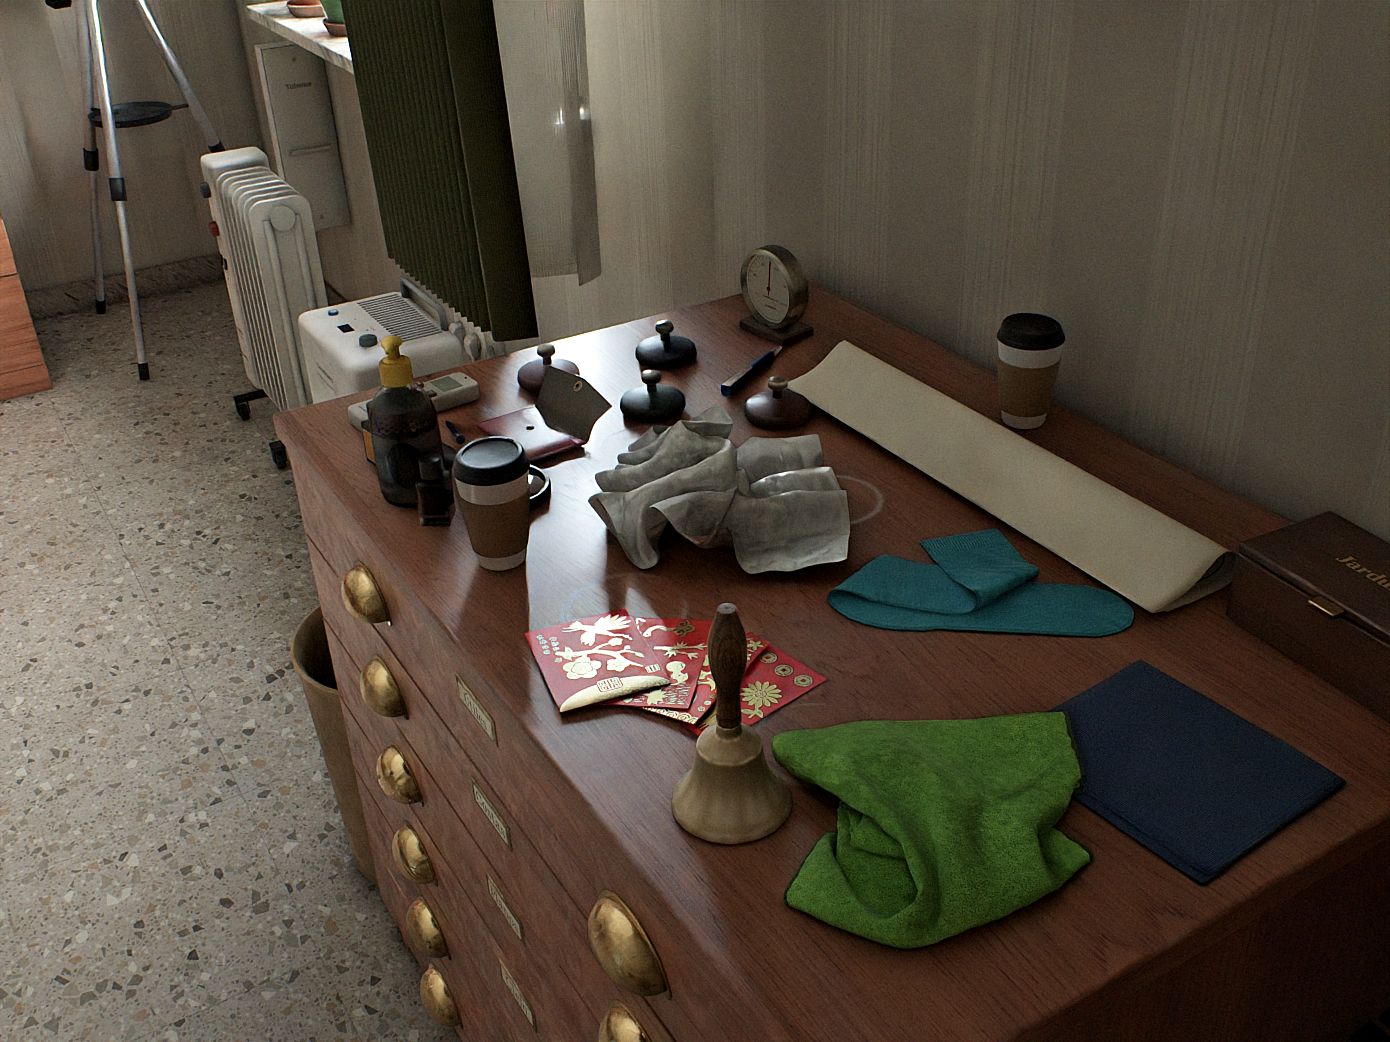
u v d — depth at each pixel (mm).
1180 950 843
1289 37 1126
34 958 1930
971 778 942
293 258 2953
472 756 1217
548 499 1327
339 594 1515
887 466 1361
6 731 2370
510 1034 1417
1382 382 1145
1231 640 1094
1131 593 1139
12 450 3294
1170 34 1225
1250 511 1263
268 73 3324
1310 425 1218
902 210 1622
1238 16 1161
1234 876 878
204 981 1885
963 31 1448
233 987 1874
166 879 2053
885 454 1383
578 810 974
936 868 862
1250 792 936
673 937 880
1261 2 1139
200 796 2209
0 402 3531
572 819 1016
